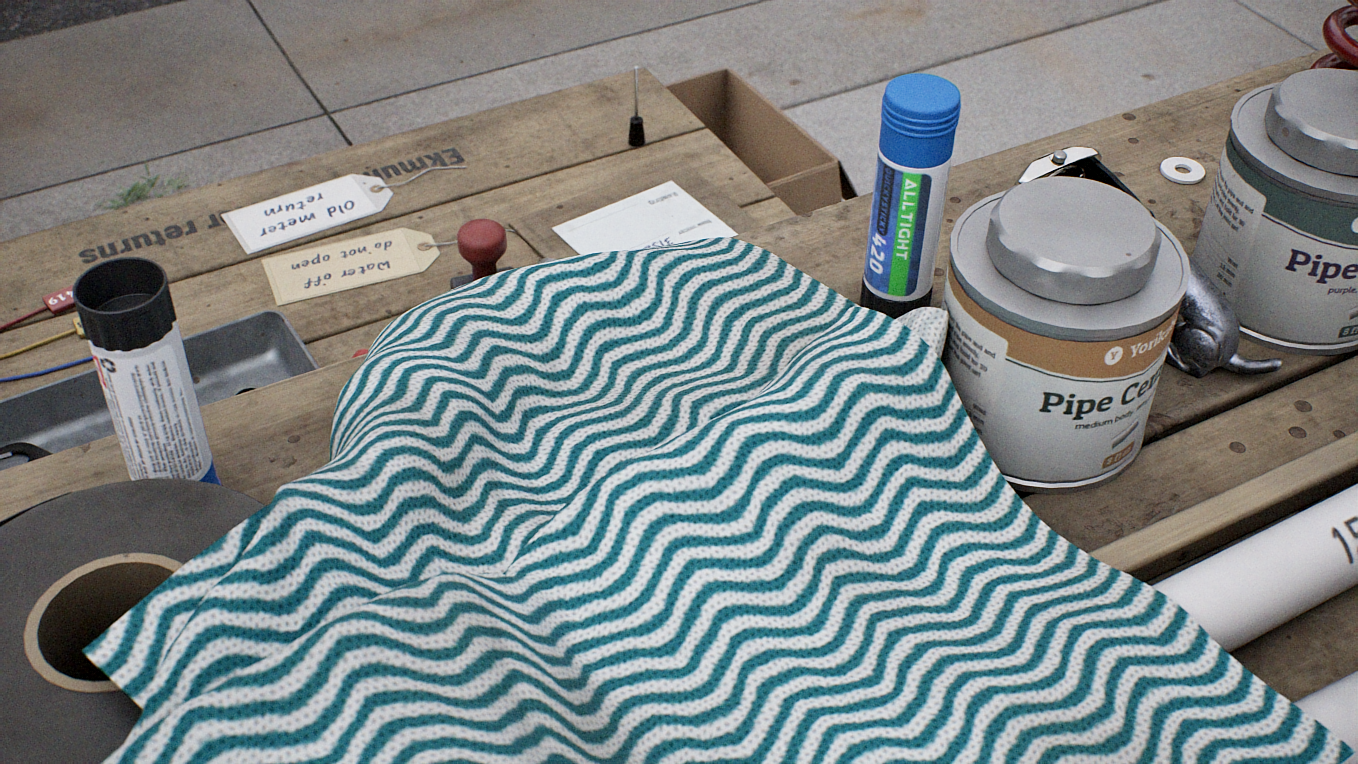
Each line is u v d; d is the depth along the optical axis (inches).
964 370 19.62
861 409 18.60
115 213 44.52
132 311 16.85
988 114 82.84
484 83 85.48
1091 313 18.47
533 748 14.51
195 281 42.21
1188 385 21.66
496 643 15.54
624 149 47.32
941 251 23.91
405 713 14.24
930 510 18.64
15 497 19.80
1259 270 21.70
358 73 86.61
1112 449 19.81
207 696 13.94
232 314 41.17
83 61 87.33
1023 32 89.50
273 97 84.63
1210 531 18.98
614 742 15.70
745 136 71.35
